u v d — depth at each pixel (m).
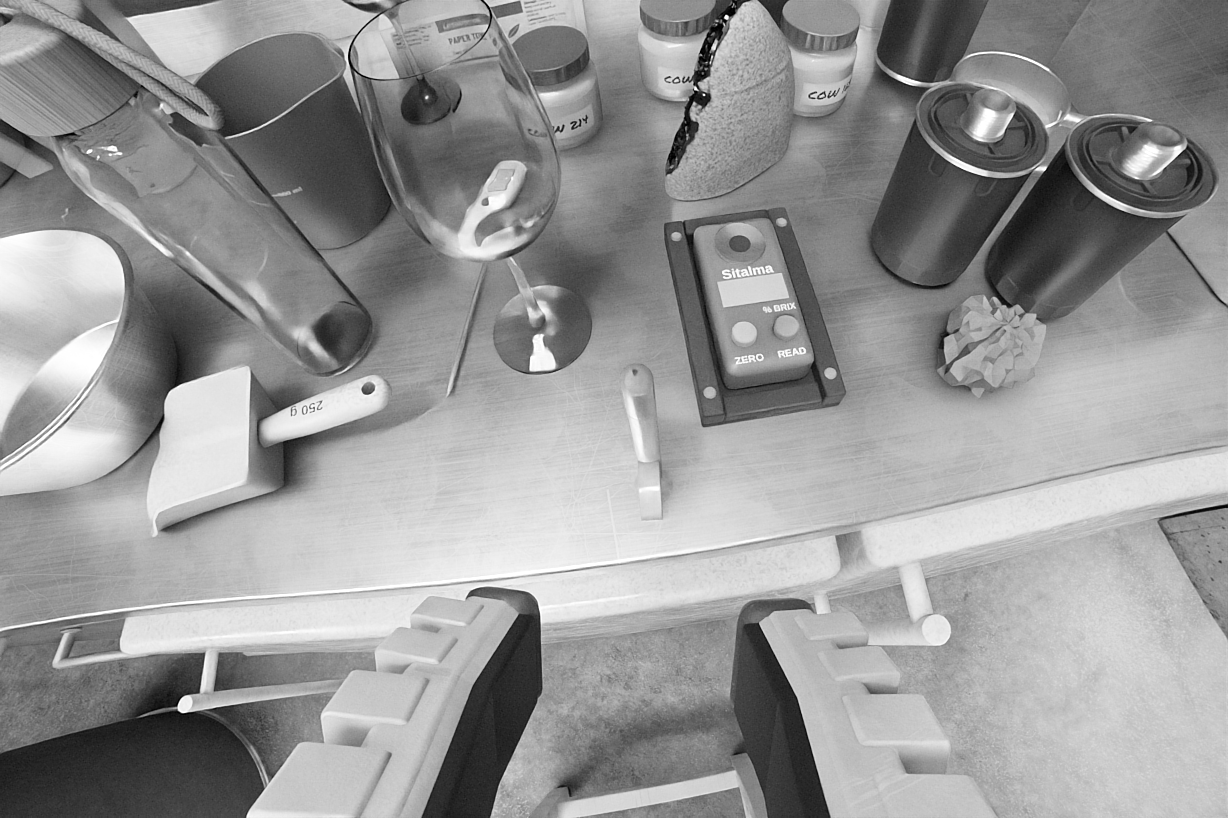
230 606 0.353
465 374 0.389
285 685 0.486
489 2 0.492
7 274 0.388
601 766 1.015
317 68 0.396
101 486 0.373
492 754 0.072
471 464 0.361
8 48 0.179
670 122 0.481
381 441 0.372
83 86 0.192
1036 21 0.521
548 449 0.361
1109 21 0.412
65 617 0.333
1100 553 1.098
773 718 0.073
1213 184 0.268
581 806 0.876
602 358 0.386
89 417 0.321
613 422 0.366
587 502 0.345
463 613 0.089
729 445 0.353
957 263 0.356
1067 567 1.093
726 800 0.971
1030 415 0.344
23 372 0.411
